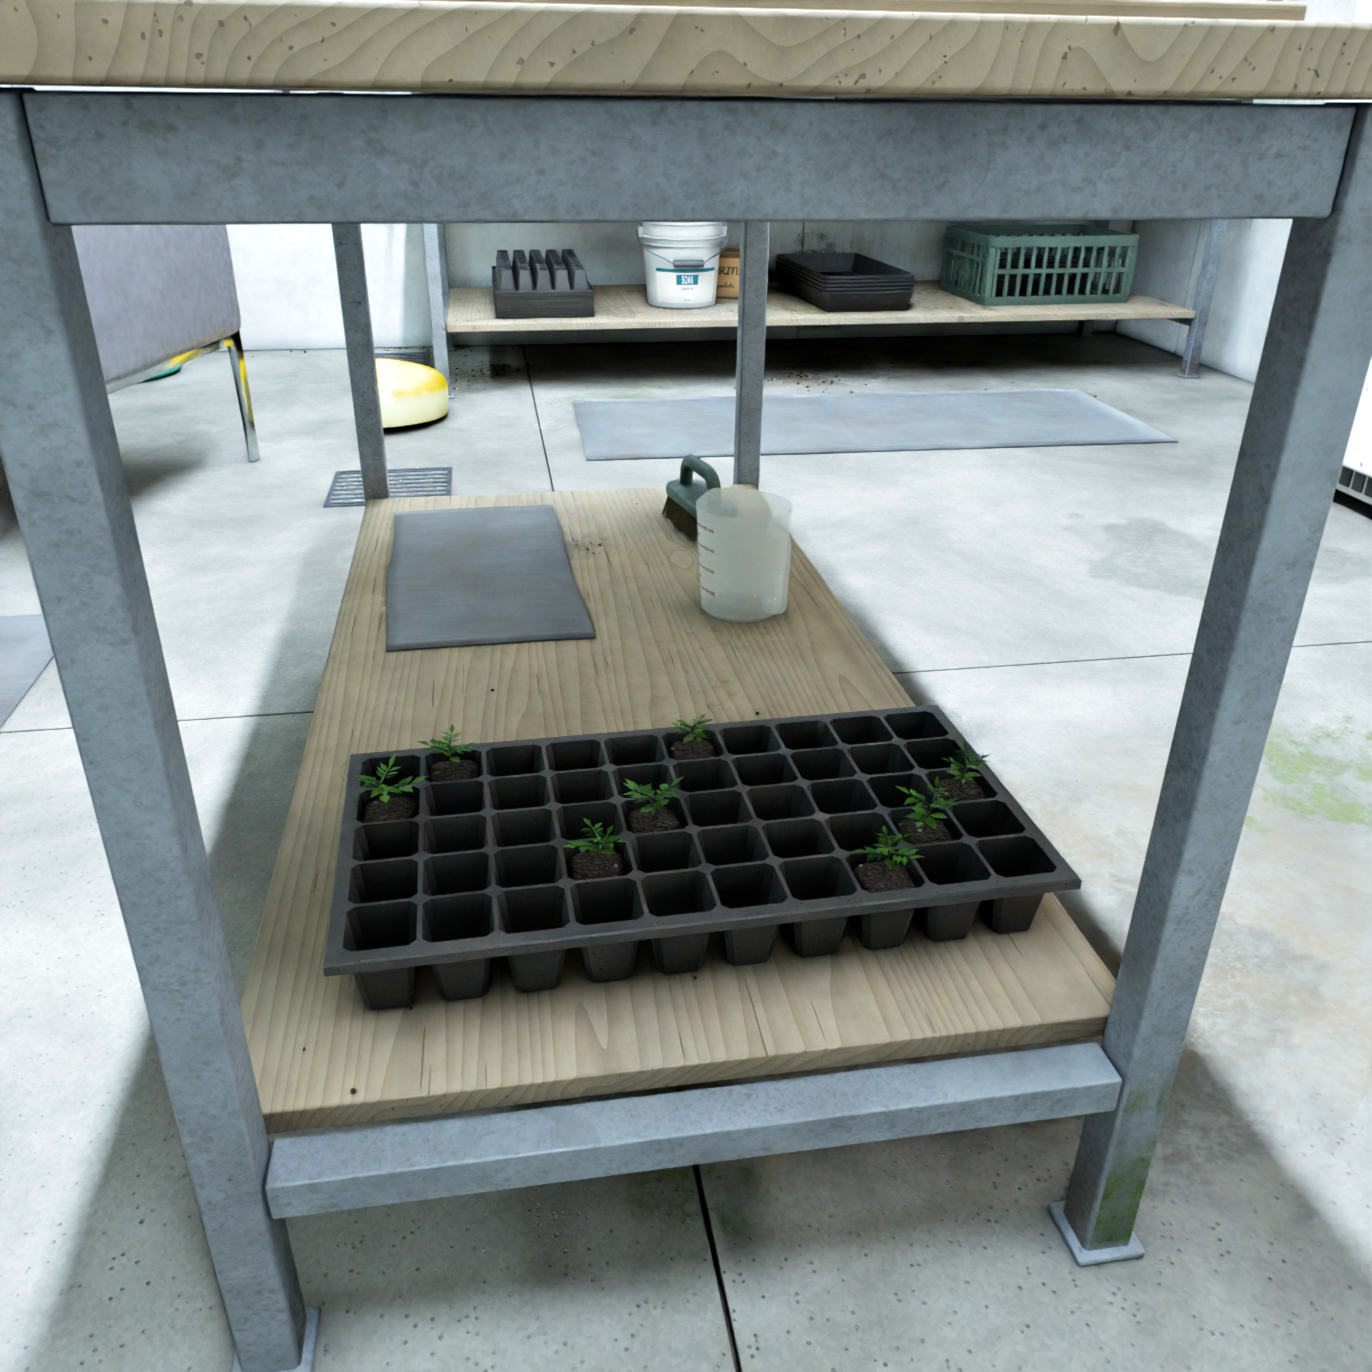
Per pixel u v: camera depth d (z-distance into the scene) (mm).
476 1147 729
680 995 825
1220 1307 831
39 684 1683
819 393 3391
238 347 2591
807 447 2847
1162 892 726
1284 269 578
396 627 1381
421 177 473
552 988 830
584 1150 730
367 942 826
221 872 1282
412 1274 848
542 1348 799
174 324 2295
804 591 1502
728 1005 816
